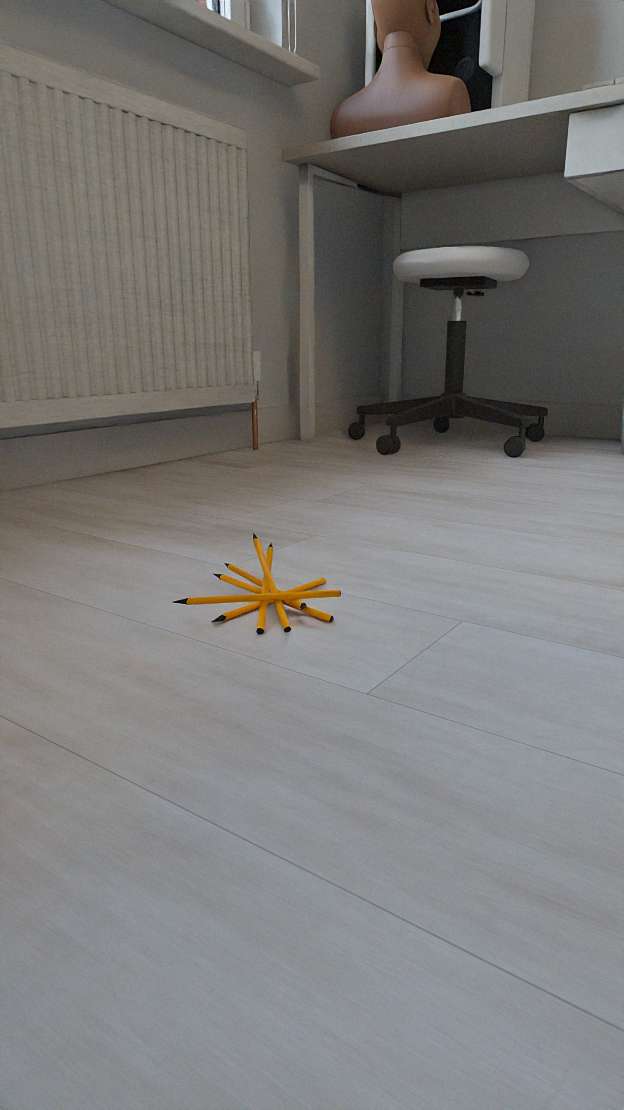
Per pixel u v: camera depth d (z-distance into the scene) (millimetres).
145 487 1409
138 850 401
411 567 903
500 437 2124
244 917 354
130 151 1386
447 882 377
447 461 1702
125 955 332
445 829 417
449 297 2274
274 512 1198
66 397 1357
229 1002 309
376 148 1699
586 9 1874
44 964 328
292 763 483
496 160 1816
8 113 1178
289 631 703
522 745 504
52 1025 298
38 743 509
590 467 1613
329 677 607
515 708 555
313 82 1941
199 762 485
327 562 925
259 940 340
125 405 1473
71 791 454
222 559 939
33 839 410
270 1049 288
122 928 348
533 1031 295
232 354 1713
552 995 311
